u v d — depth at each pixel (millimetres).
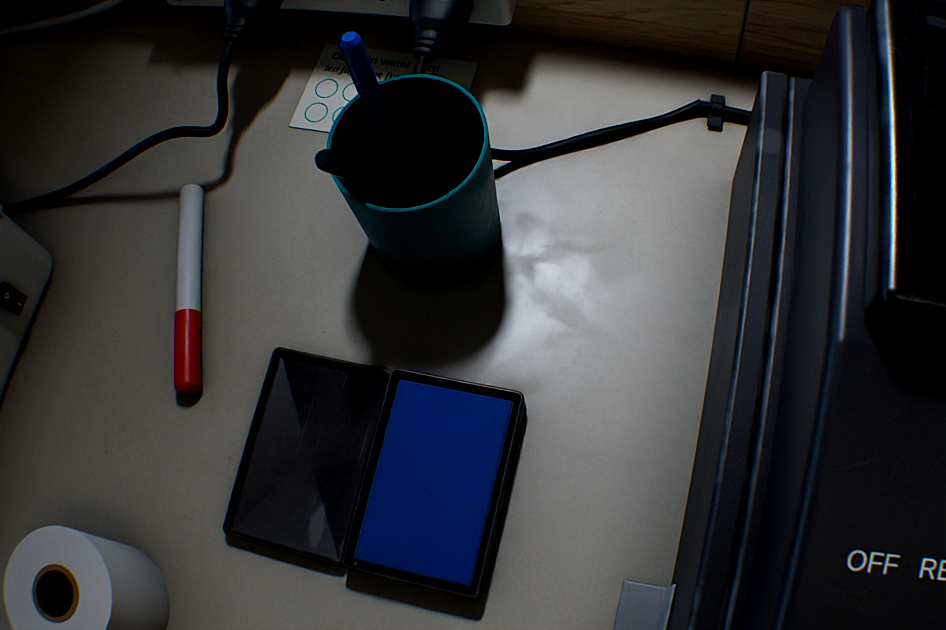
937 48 268
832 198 283
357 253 501
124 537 447
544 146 510
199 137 547
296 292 495
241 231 515
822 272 284
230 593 430
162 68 575
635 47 536
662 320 469
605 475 439
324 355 479
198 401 475
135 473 461
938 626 235
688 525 392
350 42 380
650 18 506
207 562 438
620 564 421
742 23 490
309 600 426
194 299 486
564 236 493
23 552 380
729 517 319
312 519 440
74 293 511
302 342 483
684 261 481
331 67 556
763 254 360
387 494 431
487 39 554
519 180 510
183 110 557
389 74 549
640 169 506
